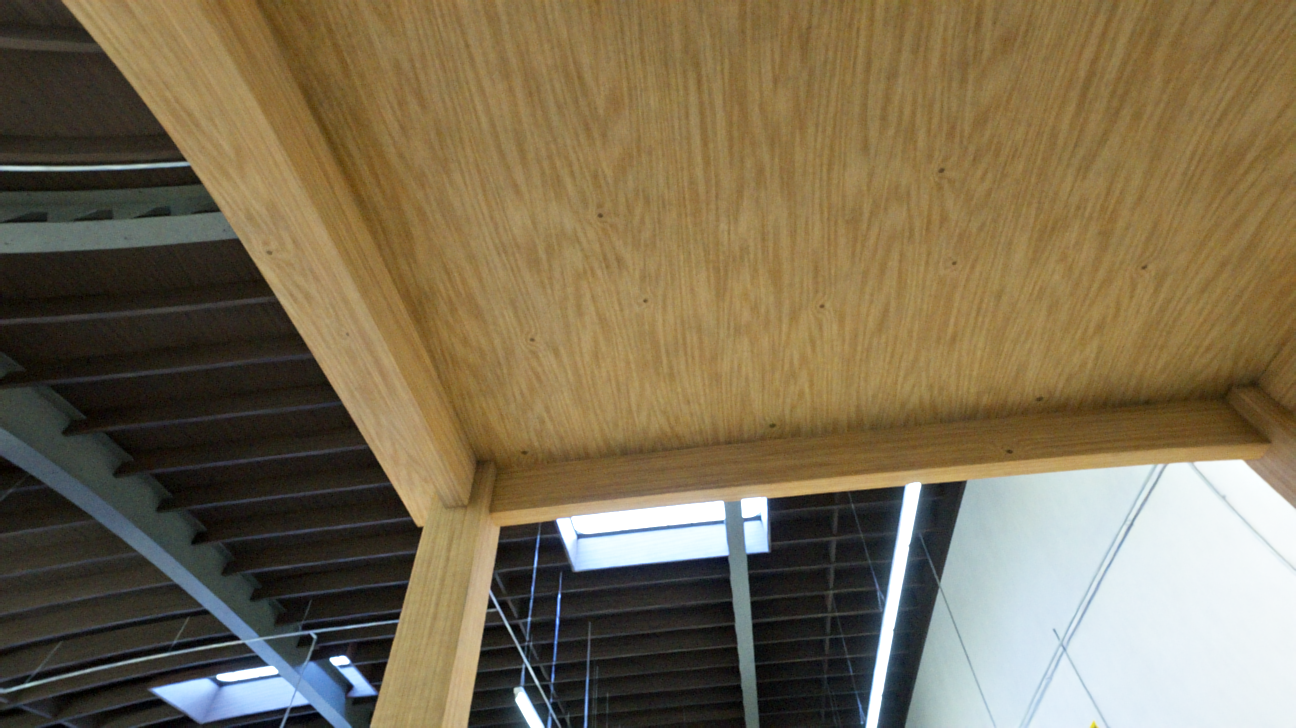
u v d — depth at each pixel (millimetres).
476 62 753
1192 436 1095
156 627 9398
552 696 11112
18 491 7181
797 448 1156
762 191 865
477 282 939
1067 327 1034
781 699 11865
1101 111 821
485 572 1090
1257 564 3814
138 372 6256
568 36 738
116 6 721
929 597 9072
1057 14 750
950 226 911
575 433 1147
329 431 7206
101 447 7050
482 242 898
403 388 941
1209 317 1033
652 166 837
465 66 755
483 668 10298
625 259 923
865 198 878
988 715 7739
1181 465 4160
